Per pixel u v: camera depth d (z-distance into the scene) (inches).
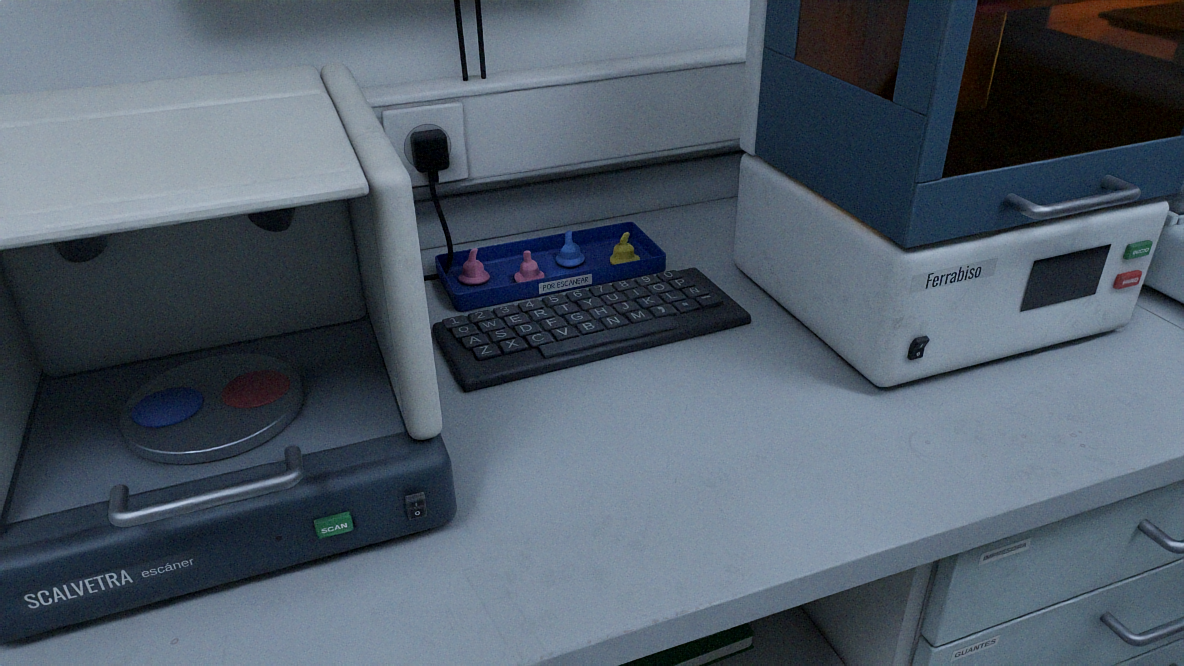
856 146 28.64
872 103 27.47
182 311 27.65
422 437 24.08
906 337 29.29
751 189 35.50
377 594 23.32
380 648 21.84
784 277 34.44
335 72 27.67
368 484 23.27
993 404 30.04
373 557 24.46
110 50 33.17
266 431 22.15
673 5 40.15
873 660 31.43
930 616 29.04
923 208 26.80
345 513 23.30
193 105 25.06
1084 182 28.74
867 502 26.01
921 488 26.49
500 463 27.81
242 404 24.95
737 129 42.21
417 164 36.14
